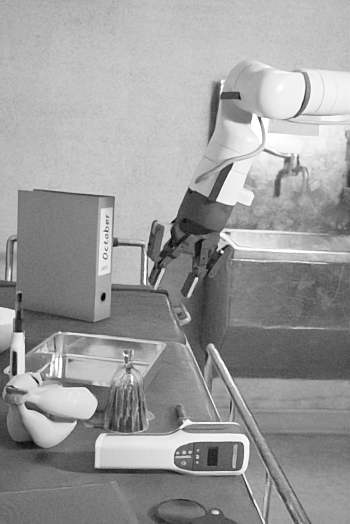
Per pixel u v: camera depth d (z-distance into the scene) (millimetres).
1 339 1443
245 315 2443
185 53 2781
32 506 906
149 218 2896
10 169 2800
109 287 1856
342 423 3164
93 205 1762
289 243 2870
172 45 2770
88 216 1773
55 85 2754
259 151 1028
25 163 2801
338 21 2816
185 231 1073
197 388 1382
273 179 2835
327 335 2526
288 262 2421
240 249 2391
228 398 3087
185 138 2847
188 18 2756
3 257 2866
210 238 1094
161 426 1190
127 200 2872
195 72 2799
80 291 1818
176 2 2739
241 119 1049
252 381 3083
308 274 2437
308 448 2995
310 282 2444
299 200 2863
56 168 2818
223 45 2790
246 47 2800
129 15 2731
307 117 2800
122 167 2844
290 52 2821
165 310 1986
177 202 2894
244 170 1039
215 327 2639
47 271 1855
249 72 999
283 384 3100
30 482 975
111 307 1983
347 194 2814
